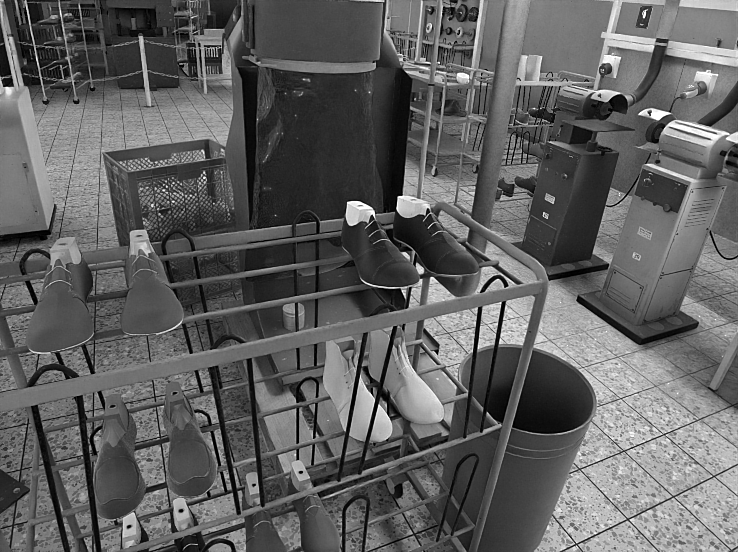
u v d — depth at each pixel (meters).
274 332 2.411
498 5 7.037
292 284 2.596
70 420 2.084
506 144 6.652
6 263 0.972
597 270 3.568
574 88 3.268
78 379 0.702
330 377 1.296
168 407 1.137
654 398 2.423
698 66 2.922
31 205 3.335
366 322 0.881
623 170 3.519
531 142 6.845
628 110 3.405
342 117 2.293
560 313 3.057
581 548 1.718
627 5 5.241
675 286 2.859
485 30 7.374
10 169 3.187
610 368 2.612
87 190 4.369
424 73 5.377
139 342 2.572
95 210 4.000
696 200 2.562
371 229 1.068
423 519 1.790
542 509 1.545
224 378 2.377
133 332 0.797
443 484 1.577
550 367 1.685
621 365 2.639
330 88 2.209
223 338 0.783
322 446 1.899
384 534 1.731
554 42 6.236
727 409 2.377
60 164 4.946
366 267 1.027
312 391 2.126
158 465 1.920
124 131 6.152
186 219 2.665
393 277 0.975
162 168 2.477
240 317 2.567
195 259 1.126
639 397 2.424
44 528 1.657
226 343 2.611
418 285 3.253
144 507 1.759
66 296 0.818
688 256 2.773
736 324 3.061
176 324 0.834
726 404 2.408
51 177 4.610
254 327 2.499
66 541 0.842
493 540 1.606
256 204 2.320
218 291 2.983
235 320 2.541
